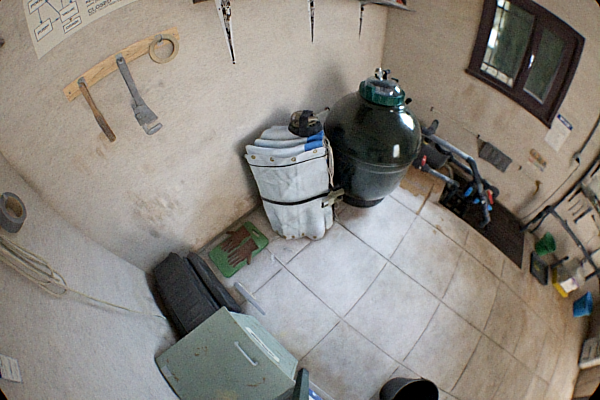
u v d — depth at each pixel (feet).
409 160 3.281
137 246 2.861
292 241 4.385
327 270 3.929
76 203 1.622
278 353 2.334
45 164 1.036
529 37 1.316
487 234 3.990
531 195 3.386
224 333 1.848
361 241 4.289
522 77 2.149
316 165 3.446
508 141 3.486
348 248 4.205
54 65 0.634
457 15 2.530
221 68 2.390
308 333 3.147
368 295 3.526
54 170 1.182
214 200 3.869
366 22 3.699
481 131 4.116
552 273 2.504
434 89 4.606
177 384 1.345
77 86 1.011
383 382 2.357
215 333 1.840
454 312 2.967
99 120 1.384
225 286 3.763
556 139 2.003
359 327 3.141
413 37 3.955
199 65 2.126
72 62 0.817
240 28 2.137
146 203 2.665
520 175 3.547
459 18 2.553
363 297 3.513
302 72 3.534
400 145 3.035
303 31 2.866
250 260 3.996
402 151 3.093
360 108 3.141
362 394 2.258
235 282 3.642
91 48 0.918
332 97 4.733
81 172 1.554
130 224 2.566
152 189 2.643
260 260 4.129
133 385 0.885
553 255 2.842
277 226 4.325
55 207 1.324
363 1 3.004
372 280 3.715
